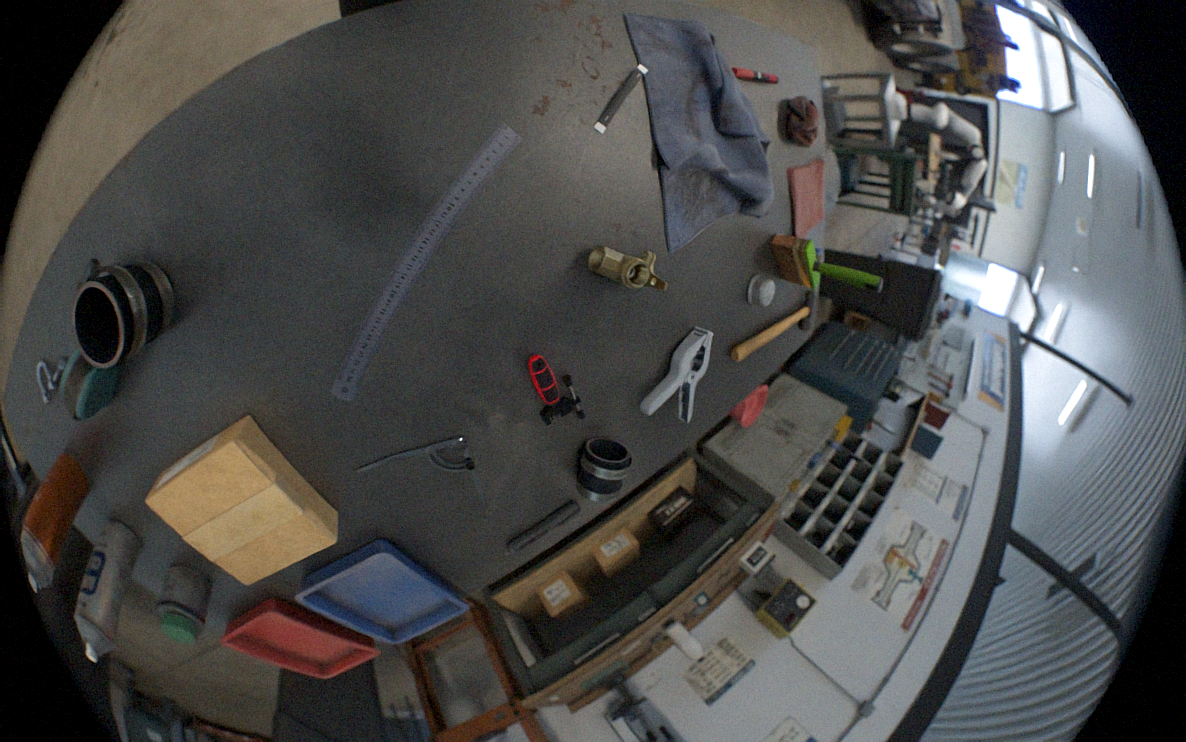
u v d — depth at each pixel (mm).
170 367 153
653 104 312
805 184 541
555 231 333
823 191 584
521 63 226
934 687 793
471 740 1100
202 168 117
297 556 254
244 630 237
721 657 1567
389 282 262
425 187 243
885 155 1342
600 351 440
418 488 371
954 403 2259
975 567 1193
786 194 526
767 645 1533
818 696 1150
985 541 1268
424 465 364
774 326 662
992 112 4457
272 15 299
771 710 1195
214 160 122
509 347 364
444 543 433
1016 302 7293
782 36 345
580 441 495
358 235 229
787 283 656
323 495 298
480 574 509
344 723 707
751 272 558
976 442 1870
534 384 391
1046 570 770
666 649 1672
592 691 1540
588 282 384
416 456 353
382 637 398
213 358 182
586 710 1476
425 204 251
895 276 1915
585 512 589
